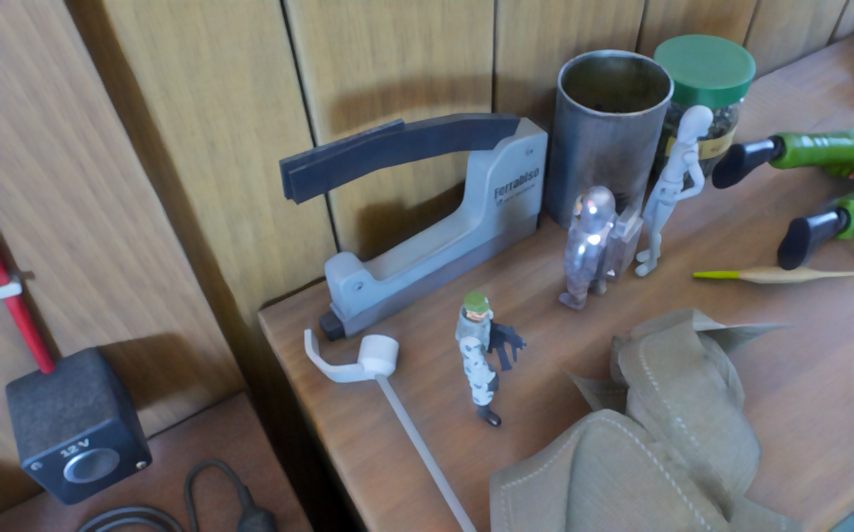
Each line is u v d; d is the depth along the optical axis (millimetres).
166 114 363
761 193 544
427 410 429
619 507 334
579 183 488
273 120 400
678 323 373
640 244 514
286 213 452
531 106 513
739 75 484
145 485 468
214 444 486
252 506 437
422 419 425
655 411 327
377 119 441
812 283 483
